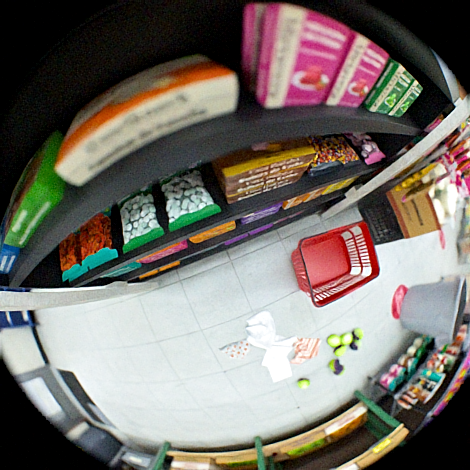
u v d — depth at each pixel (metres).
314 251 0.849
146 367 0.664
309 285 0.586
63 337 0.617
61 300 0.199
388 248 0.868
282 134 0.139
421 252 0.868
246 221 0.546
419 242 0.889
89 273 0.299
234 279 0.812
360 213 0.911
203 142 0.115
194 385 0.656
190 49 0.118
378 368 0.648
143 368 0.660
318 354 0.715
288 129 0.133
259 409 0.614
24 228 0.070
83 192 0.102
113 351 0.667
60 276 0.259
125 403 0.539
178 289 0.792
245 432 0.539
